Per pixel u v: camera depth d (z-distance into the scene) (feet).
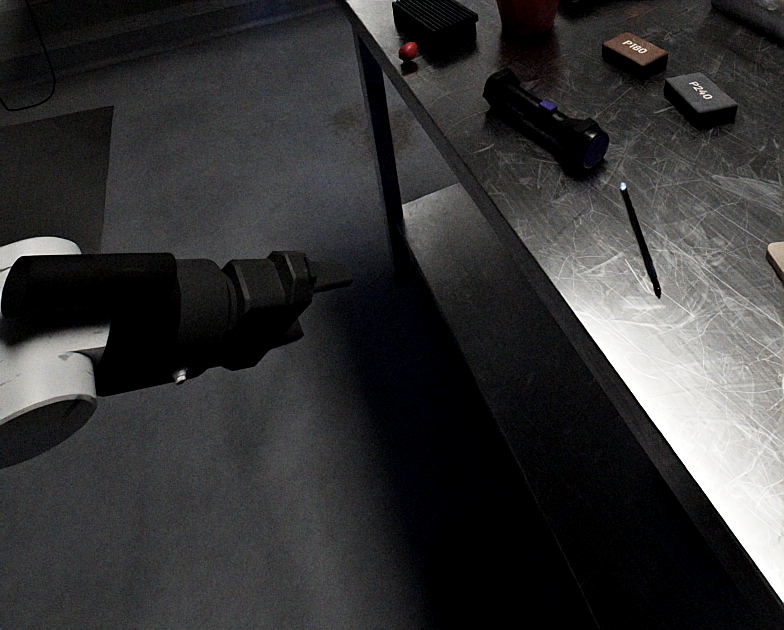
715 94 2.139
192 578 3.229
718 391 1.306
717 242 1.653
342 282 1.837
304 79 7.508
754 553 1.068
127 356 1.324
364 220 5.367
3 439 1.113
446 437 3.738
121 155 6.386
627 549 2.664
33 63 7.760
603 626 2.461
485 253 4.112
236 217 5.490
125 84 7.652
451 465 3.601
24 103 7.403
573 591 3.085
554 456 2.991
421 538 3.305
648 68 2.366
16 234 5.374
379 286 4.741
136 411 4.004
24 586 3.256
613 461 2.959
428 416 3.853
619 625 2.461
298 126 6.655
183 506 3.513
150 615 3.115
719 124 2.098
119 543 3.386
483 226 4.326
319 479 3.581
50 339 1.203
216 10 8.565
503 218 1.781
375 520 3.389
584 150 1.867
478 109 2.262
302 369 4.177
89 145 6.530
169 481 3.630
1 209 5.642
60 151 6.423
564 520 2.764
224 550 3.321
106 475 3.686
